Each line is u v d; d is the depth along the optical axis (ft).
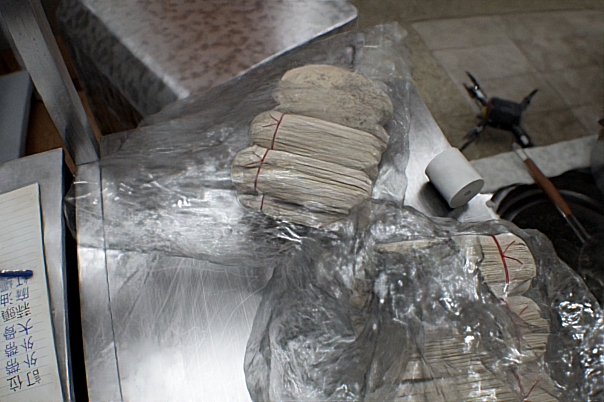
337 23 3.872
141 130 2.210
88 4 4.070
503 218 3.602
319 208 1.852
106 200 1.983
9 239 1.731
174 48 3.653
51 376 1.447
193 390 1.558
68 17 4.216
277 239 1.896
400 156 2.150
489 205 3.343
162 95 3.470
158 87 3.495
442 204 2.007
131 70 3.669
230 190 2.024
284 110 2.057
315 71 2.083
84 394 1.585
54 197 1.867
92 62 4.250
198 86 3.399
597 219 3.684
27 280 1.637
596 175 3.541
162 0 4.060
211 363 1.613
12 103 6.741
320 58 4.012
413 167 2.116
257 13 3.935
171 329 1.677
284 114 1.945
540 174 3.513
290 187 1.752
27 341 1.508
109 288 1.759
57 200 1.859
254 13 3.935
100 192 2.006
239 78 3.500
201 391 1.557
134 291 1.755
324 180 1.765
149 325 1.682
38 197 1.846
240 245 1.877
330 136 1.876
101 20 3.929
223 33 3.766
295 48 3.700
